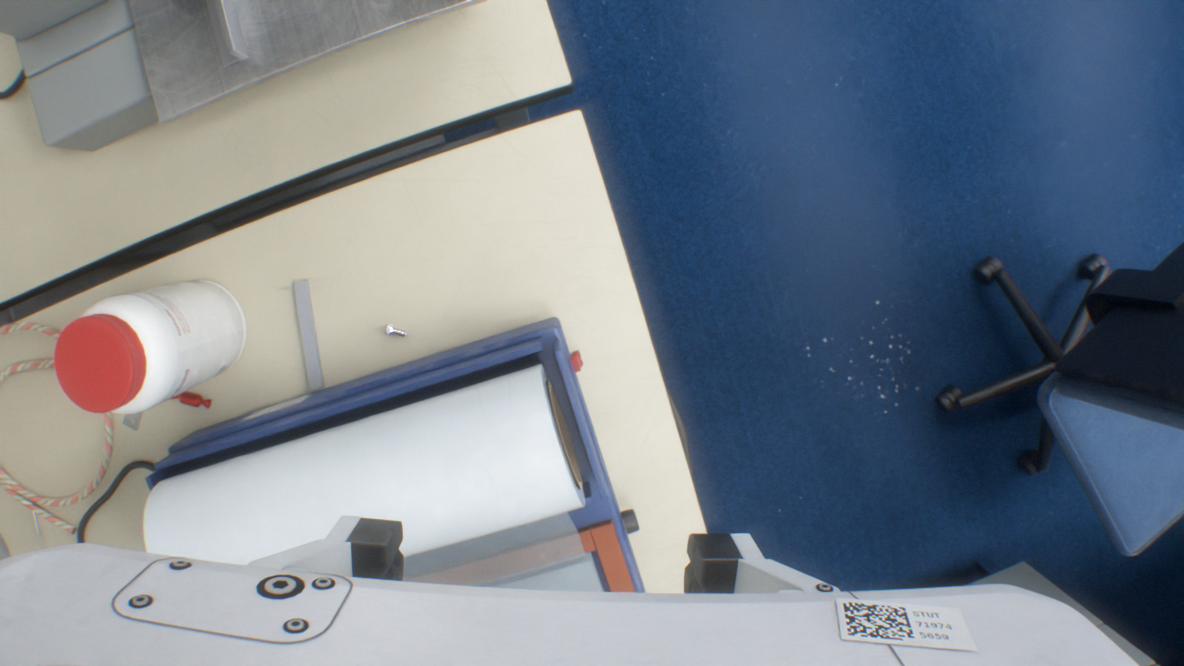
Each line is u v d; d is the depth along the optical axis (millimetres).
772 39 1439
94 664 86
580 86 1447
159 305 511
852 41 1442
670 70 1446
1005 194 1503
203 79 519
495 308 653
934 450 1595
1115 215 1516
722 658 103
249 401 661
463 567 613
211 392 658
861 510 1613
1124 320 1003
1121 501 1135
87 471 668
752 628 111
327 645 99
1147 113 1477
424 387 595
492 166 633
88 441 663
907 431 1585
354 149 626
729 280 1519
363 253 642
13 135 610
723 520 1605
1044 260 1529
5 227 625
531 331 595
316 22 516
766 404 1565
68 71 524
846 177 1490
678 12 1426
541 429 493
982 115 1473
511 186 636
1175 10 1437
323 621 105
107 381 462
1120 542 1164
